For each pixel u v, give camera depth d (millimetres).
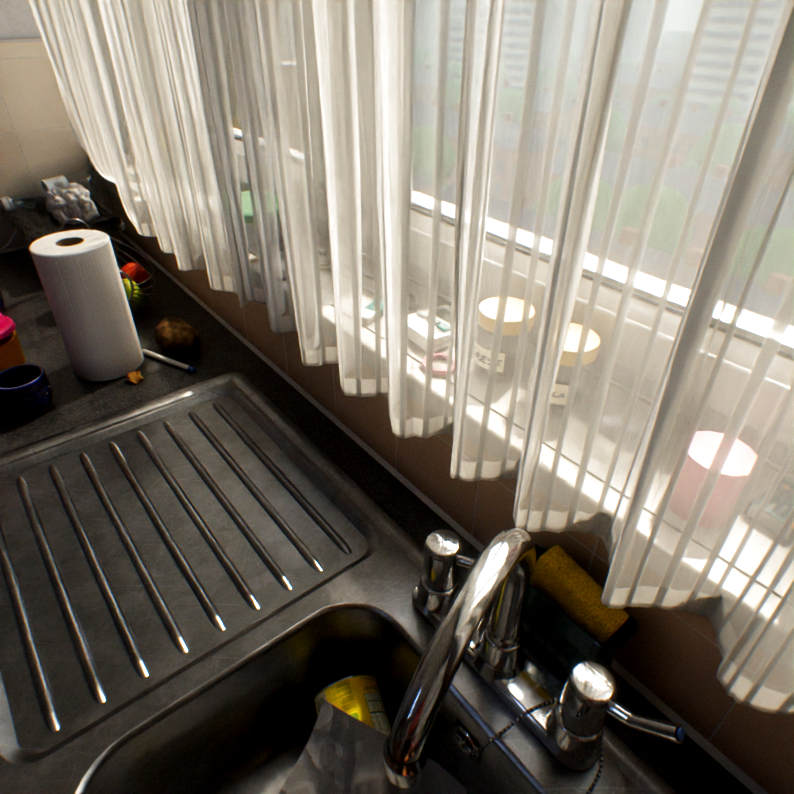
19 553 704
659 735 427
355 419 857
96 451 859
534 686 545
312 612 630
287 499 782
